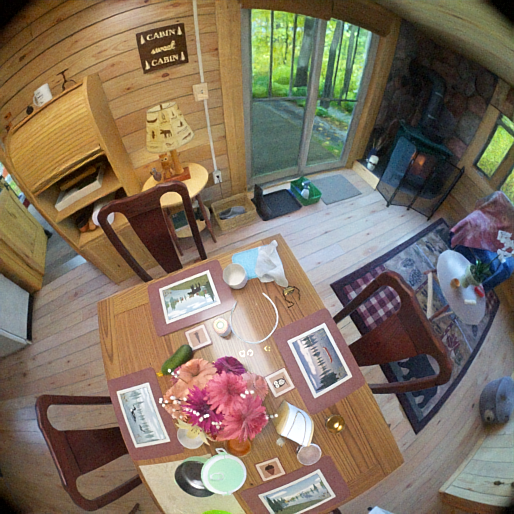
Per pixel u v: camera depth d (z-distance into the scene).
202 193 1.869
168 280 0.786
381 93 1.546
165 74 0.871
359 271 1.670
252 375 0.441
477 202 1.604
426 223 2.035
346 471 0.420
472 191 1.684
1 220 0.961
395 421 1.024
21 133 0.403
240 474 0.408
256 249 0.866
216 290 0.767
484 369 1.077
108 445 0.426
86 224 1.110
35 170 0.564
